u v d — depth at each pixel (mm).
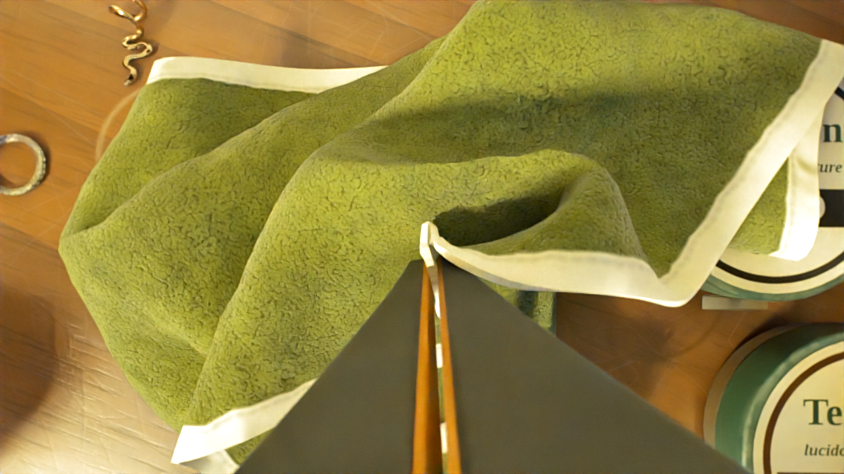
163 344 125
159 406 129
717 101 122
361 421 50
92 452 155
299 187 107
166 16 158
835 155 129
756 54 119
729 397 138
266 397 109
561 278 86
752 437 128
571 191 100
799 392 128
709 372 154
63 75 157
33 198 157
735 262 129
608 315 154
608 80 124
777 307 154
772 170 117
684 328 154
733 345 154
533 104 126
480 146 128
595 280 86
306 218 106
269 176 121
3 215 157
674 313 154
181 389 129
